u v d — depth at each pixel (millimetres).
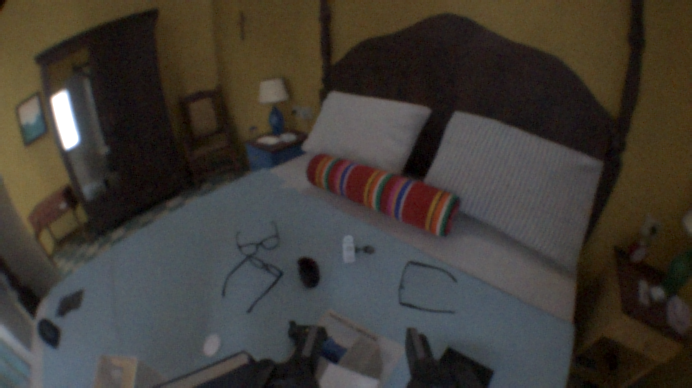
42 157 1036
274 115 1713
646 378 451
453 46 787
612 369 536
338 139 1102
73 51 770
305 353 133
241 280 630
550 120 663
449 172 800
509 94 738
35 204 1047
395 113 988
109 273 585
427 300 575
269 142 1665
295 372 114
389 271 663
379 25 1020
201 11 1960
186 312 519
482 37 691
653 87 329
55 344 261
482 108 835
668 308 325
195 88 2436
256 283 625
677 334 230
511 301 542
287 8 1333
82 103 1088
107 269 599
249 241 771
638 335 372
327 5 1067
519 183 658
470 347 454
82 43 813
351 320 536
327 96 1361
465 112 893
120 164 1650
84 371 265
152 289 564
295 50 1493
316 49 1368
